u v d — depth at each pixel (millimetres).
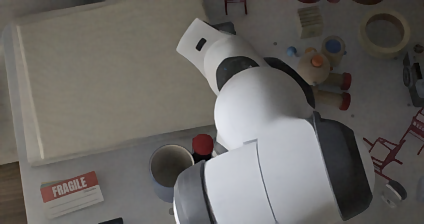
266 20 1638
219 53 1194
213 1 1653
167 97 1526
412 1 1663
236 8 1648
